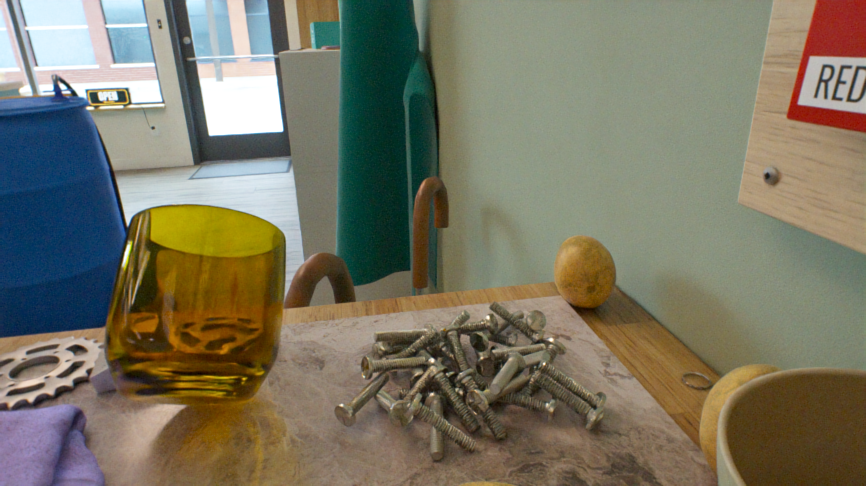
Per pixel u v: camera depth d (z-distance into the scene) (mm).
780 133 223
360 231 1206
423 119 1168
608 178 405
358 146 1138
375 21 1074
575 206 468
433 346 308
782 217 225
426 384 270
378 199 1211
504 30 617
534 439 248
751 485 172
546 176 529
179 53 4847
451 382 281
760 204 237
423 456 240
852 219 194
